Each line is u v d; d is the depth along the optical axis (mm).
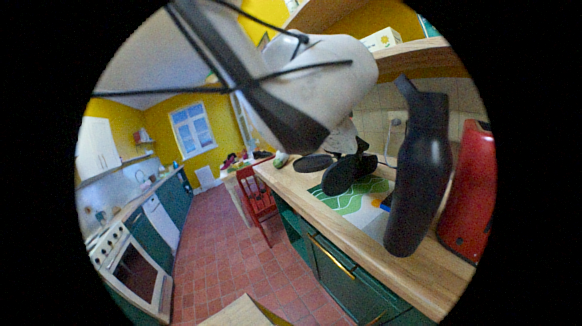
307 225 503
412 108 88
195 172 3213
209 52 74
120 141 1311
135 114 1836
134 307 351
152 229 1124
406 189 121
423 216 111
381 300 223
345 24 335
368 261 182
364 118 529
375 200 299
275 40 135
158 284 738
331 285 567
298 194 427
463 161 90
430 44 95
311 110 115
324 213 318
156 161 2583
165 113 2538
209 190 3431
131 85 1193
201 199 3007
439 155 82
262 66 90
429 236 158
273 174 638
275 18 603
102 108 798
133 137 1734
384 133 473
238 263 1220
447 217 122
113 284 296
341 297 505
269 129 126
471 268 61
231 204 2422
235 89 95
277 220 1732
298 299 794
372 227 234
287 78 108
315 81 107
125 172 1358
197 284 1000
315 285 871
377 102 437
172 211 1813
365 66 105
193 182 3351
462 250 85
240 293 906
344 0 208
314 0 222
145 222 1047
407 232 132
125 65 722
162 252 1115
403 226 136
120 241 565
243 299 239
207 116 3087
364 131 560
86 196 510
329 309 666
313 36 117
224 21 55
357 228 247
